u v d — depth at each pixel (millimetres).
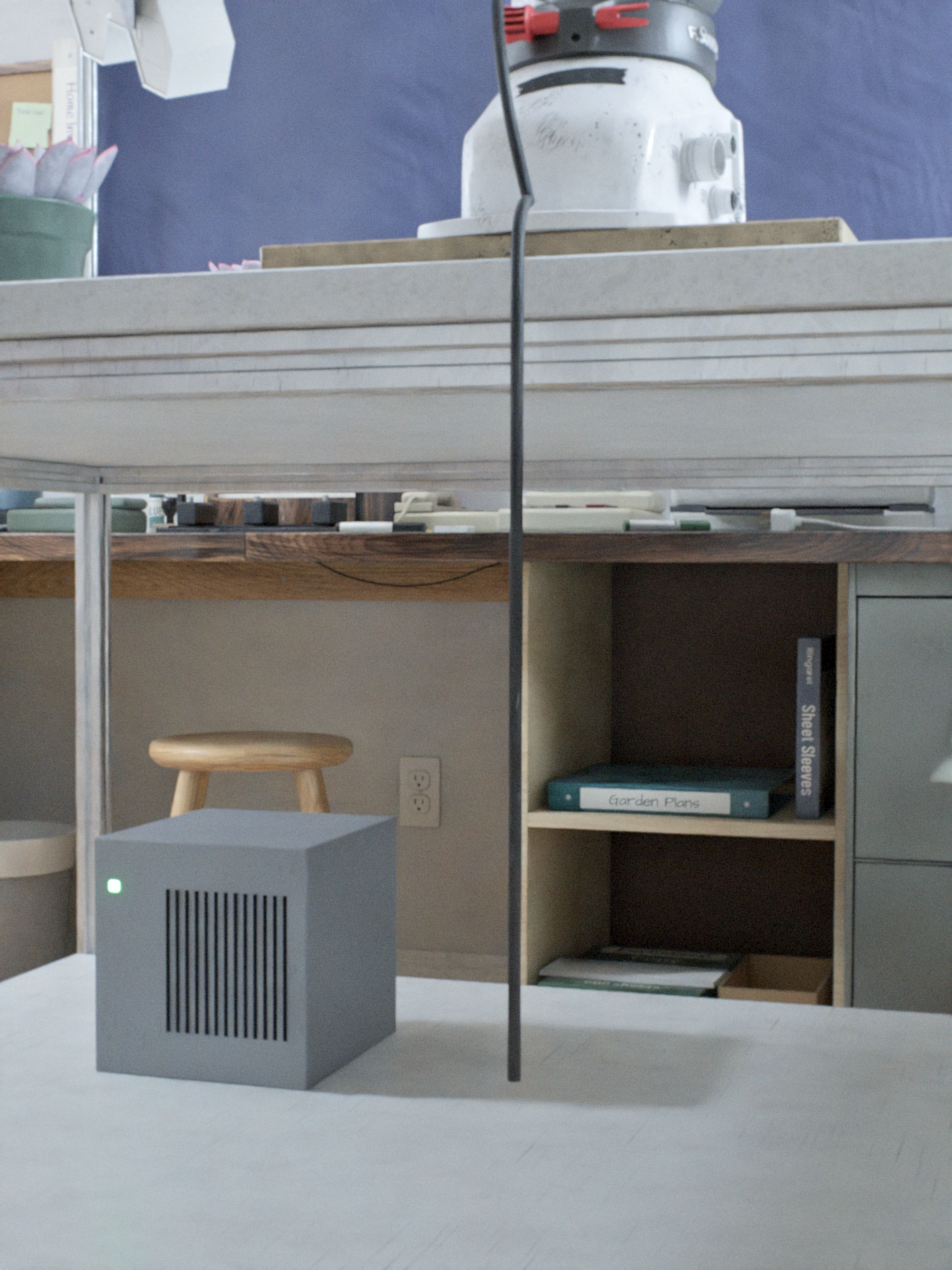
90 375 1040
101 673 2442
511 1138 1670
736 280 923
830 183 2202
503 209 987
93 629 2437
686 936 3017
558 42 1036
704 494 2614
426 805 3177
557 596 2728
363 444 1968
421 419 1630
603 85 1006
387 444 1967
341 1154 1622
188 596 3262
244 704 3278
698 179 1022
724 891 2997
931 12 2161
